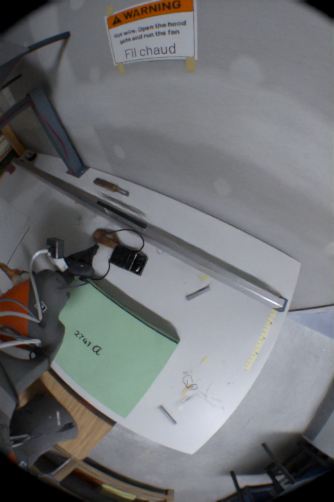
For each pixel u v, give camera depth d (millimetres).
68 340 367
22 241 570
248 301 446
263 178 347
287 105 177
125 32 133
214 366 375
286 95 162
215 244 525
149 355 356
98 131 484
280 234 468
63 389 342
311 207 318
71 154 615
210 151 367
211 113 275
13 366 108
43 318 223
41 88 285
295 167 270
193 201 589
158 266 504
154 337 375
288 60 102
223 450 632
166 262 508
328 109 130
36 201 666
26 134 774
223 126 289
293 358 996
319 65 74
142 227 444
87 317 397
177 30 121
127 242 541
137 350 362
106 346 365
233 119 263
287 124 208
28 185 739
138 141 453
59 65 222
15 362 118
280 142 248
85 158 707
